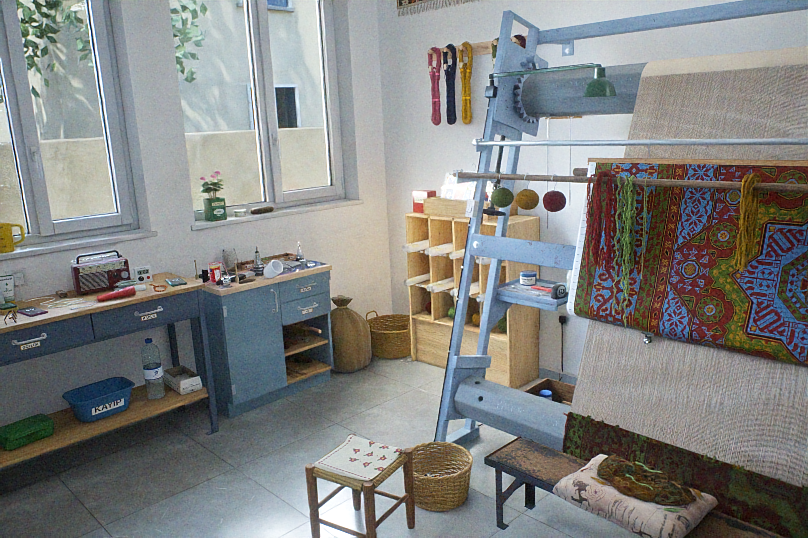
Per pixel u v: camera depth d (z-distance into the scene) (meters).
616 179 2.374
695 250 2.282
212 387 3.353
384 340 4.291
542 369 3.892
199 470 3.030
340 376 4.075
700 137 2.404
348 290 4.482
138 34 3.288
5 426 2.902
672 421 2.305
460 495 2.639
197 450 3.219
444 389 3.059
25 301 3.031
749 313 2.137
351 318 4.095
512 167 3.159
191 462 3.106
